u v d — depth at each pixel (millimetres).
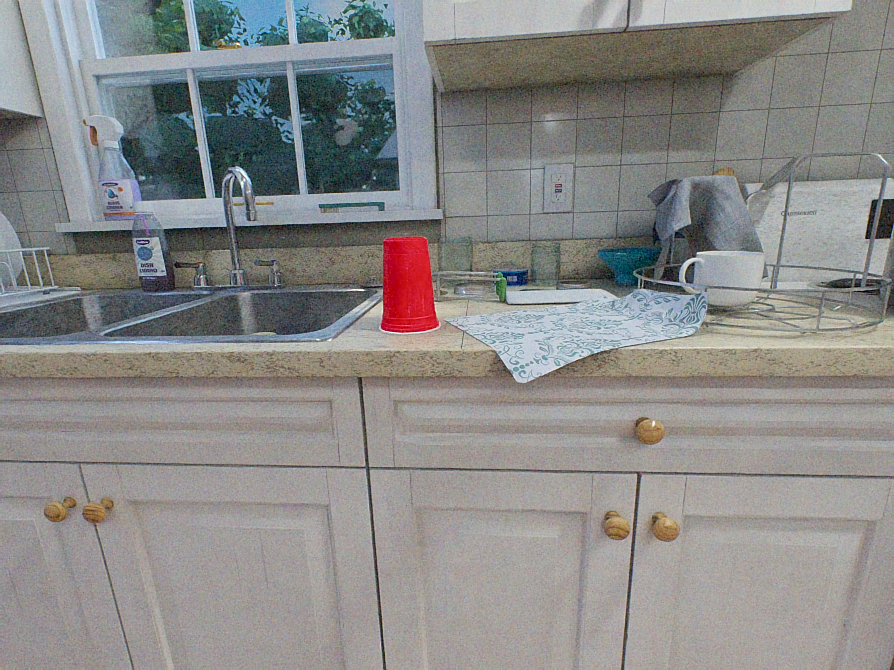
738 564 612
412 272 606
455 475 615
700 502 592
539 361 508
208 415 627
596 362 526
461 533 639
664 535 573
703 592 629
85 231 1210
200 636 733
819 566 602
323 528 665
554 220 1089
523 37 743
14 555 724
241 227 1169
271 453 632
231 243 1080
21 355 593
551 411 584
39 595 742
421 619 685
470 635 683
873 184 941
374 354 548
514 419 587
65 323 1042
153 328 795
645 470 588
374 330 645
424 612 688
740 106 993
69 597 742
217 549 685
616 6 710
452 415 595
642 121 1018
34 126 1143
